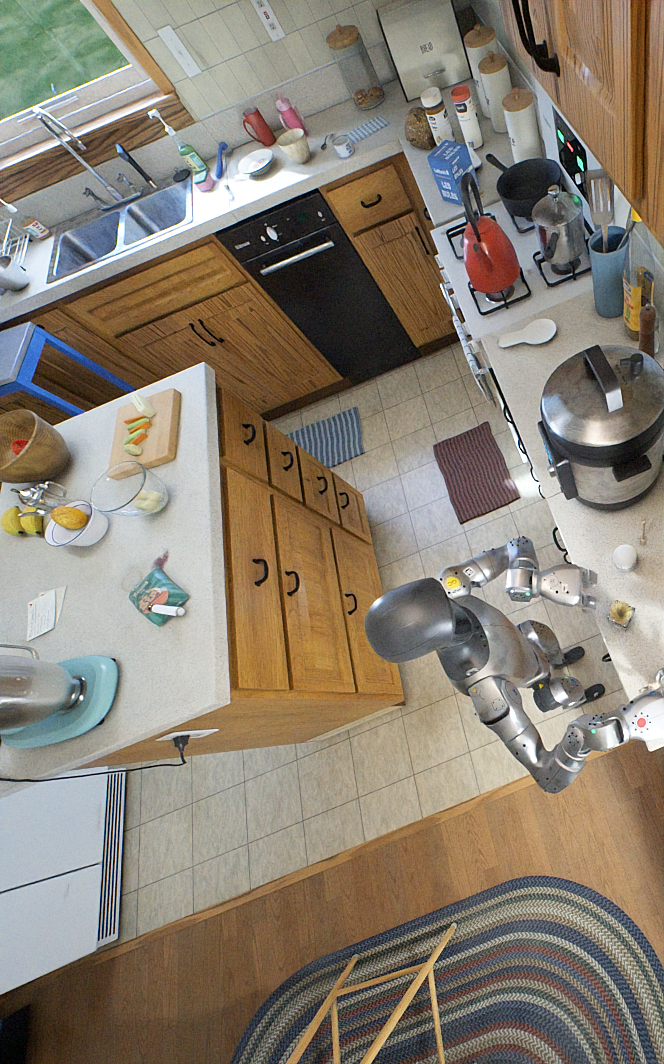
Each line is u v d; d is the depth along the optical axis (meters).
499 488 2.078
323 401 2.485
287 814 1.703
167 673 0.935
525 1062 1.325
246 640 1.043
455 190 1.328
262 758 1.798
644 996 1.337
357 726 1.783
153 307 1.760
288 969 1.516
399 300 2.093
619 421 0.658
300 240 1.746
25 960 1.370
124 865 1.732
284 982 1.500
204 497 1.100
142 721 0.904
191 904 1.641
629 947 1.385
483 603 0.688
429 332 2.296
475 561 0.705
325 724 1.545
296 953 1.529
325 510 1.645
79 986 1.601
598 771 1.583
